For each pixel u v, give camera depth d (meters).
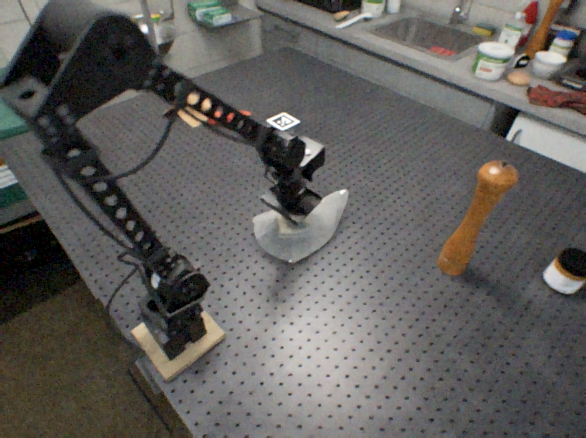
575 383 0.700
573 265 0.792
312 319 0.780
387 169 1.152
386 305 0.808
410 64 1.709
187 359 0.697
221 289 0.826
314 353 0.728
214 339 0.727
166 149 1.196
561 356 0.737
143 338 0.724
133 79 0.372
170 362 0.693
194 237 0.933
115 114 1.340
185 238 0.930
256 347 0.733
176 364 0.690
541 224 0.998
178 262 0.607
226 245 0.917
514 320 0.791
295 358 0.720
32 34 0.353
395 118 1.372
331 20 2.021
